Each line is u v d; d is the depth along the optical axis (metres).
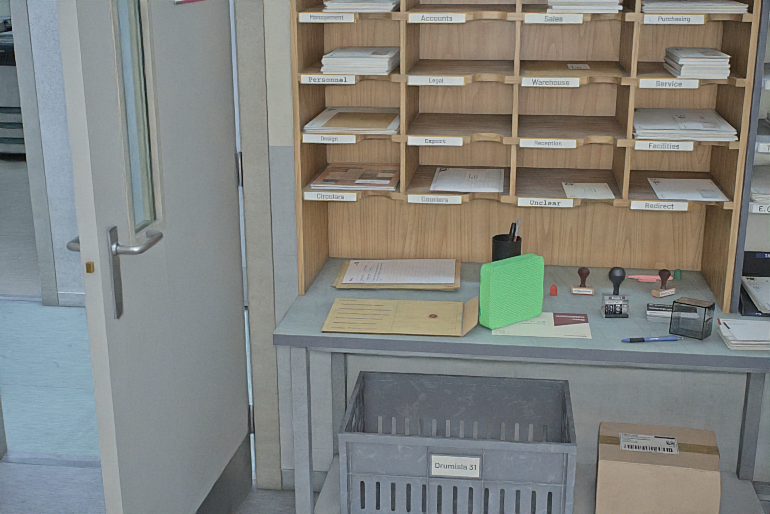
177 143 2.445
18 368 4.119
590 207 2.782
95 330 2.112
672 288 2.593
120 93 2.111
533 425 2.920
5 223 6.262
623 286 2.669
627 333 2.349
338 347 2.345
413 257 2.895
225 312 2.861
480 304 2.372
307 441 2.474
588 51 2.660
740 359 2.220
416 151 2.734
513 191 2.459
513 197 2.461
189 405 2.614
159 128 2.322
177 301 2.496
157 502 2.432
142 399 2.312
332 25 2.732
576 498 2.798
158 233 2.198
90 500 3.139
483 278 2.346
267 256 2.965
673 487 2.599
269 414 3.118
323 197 2.523
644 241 2.789
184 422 2.584
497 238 2.793
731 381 2.898
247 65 2.805
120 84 2.109
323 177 2.615
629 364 2.312
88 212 2.034
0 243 5.844
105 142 2.062
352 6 2.371
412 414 2.956
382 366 3.035
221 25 2.712
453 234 2.858
